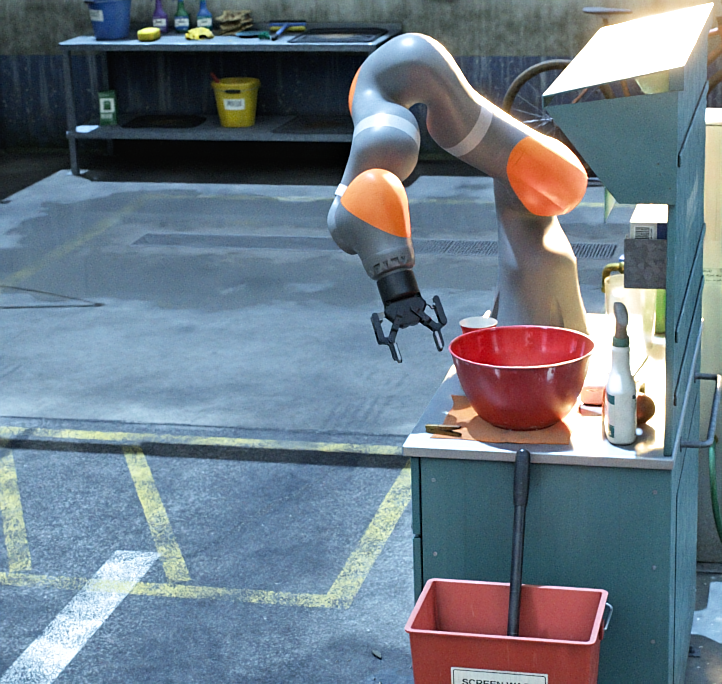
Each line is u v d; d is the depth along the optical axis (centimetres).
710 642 435.4
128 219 967.1
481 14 1074.7
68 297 816.6
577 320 404.5
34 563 530.6
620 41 372.3
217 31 1083.2
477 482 343.7
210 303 799.9
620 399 337.4
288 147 1124.1
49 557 534.5
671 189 319.0
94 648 475.9
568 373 341.3
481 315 769.3
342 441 623.9
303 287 822.0
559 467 339.1
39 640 481.4
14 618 494.9
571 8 1062.1
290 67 1109.6
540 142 390.5
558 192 390.8
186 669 462.8
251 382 689.6
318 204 989.4
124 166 1110.0
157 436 634.3
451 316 769.2
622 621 345.0
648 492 336.6
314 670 460.3
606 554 341.9
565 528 342.3
